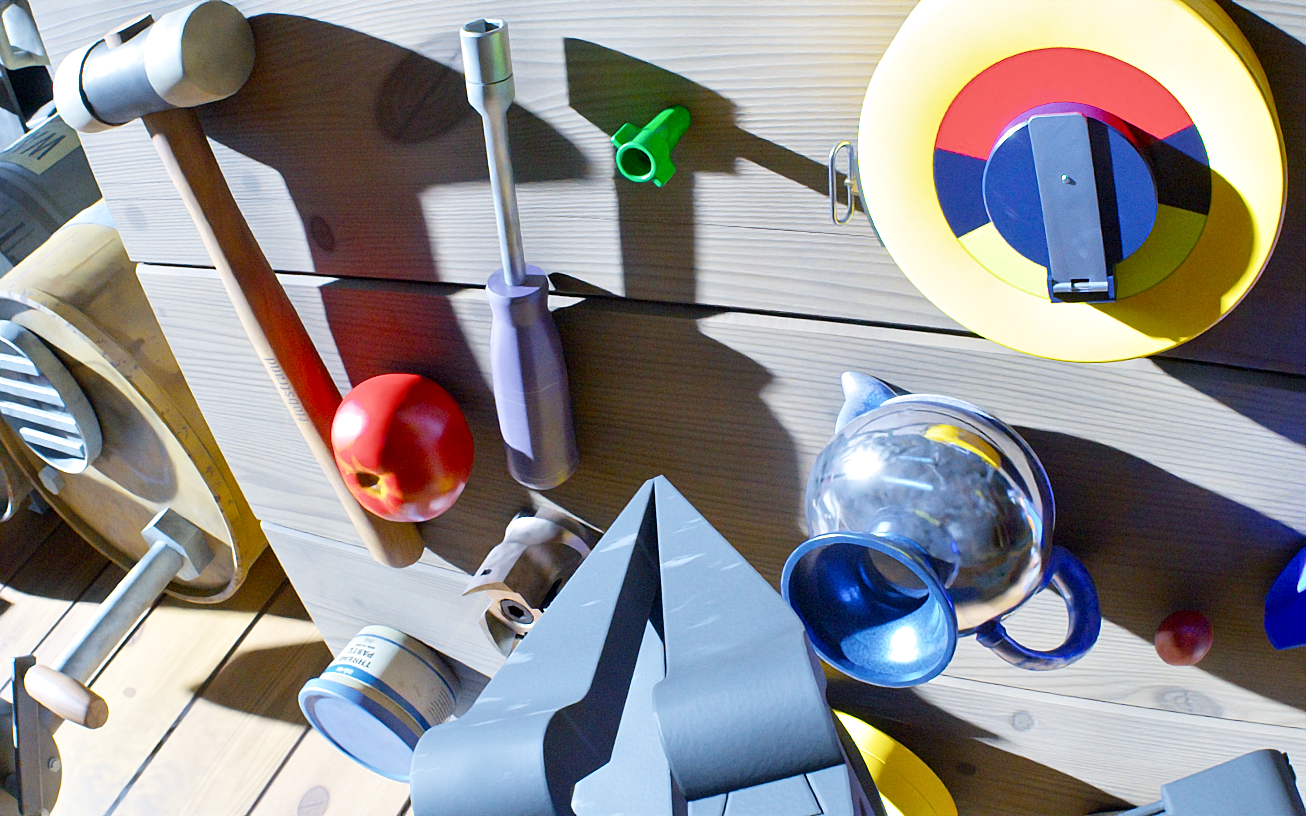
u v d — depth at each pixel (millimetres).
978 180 279
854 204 316
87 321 736
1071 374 339
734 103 327
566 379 420
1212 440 330
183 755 959
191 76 358
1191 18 225
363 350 478
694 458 436
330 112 395
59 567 1220
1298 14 235
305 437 497
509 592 472
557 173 372
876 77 272
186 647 1078
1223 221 254
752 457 422
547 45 339
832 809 112
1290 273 282
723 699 120
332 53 376
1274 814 89
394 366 476
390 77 373
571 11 328
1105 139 247
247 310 450
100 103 388
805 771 117
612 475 463
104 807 913
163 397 751
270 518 618
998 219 275
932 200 289
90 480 913
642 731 165
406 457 429
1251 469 329
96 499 935
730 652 135
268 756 949
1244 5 241
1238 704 399
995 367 350
